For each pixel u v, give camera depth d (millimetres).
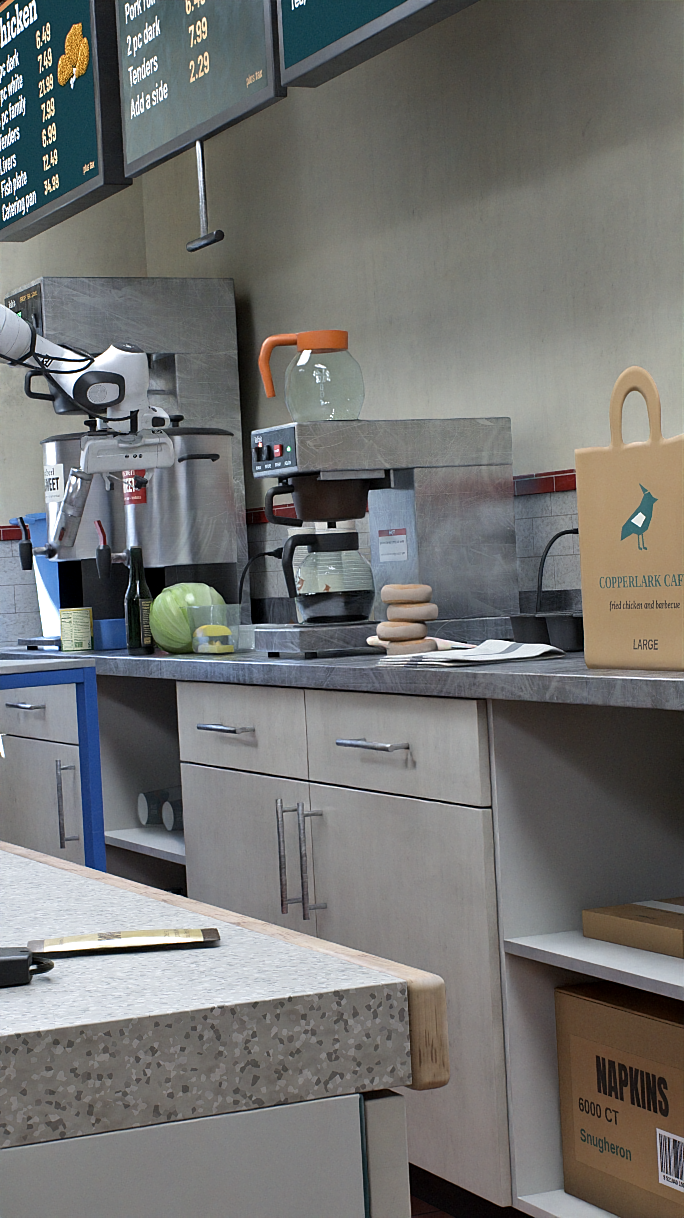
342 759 3842
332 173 5227
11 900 1154
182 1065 836
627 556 3144
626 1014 3225
